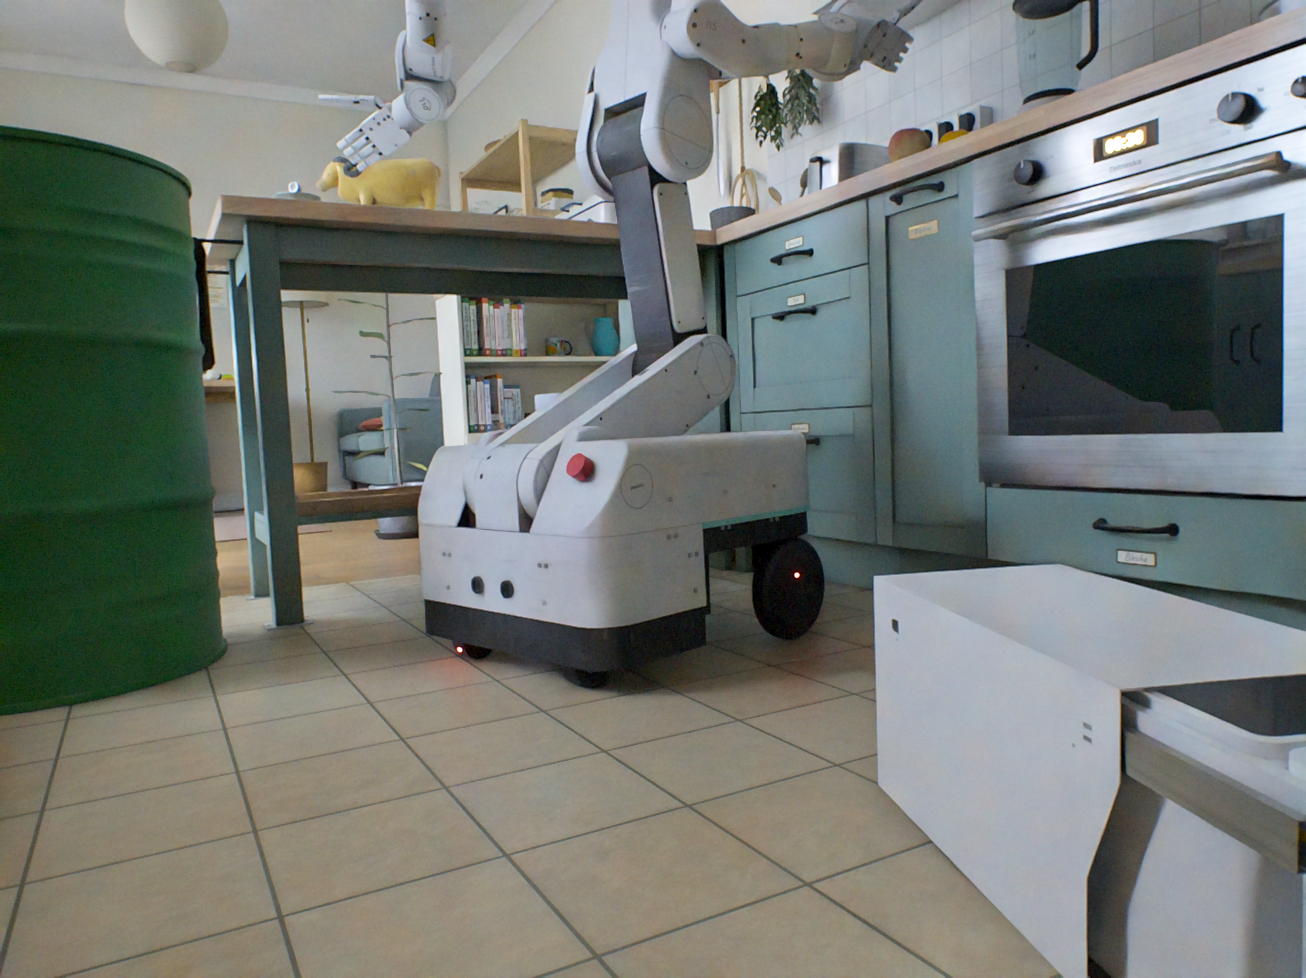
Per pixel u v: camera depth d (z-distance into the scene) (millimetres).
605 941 724
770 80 3178
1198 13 1910
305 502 2097
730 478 1520
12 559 1422
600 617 1346
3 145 1396
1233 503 1342
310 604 2272
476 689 1453
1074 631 714
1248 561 1329
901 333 1907
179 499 1617
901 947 698
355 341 6101
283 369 1979
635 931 736
